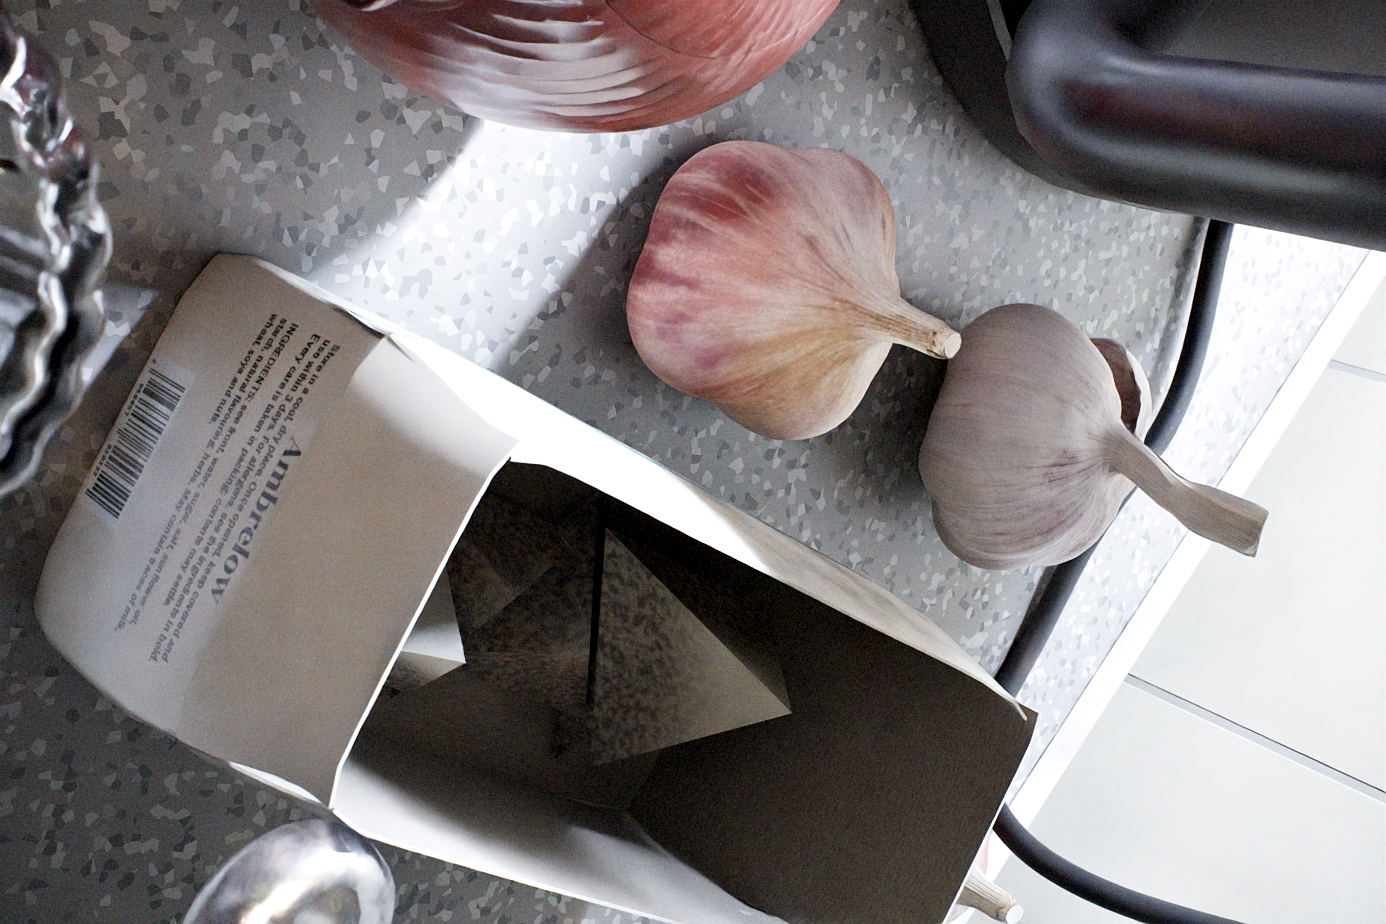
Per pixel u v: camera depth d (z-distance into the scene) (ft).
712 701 1.033
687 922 0.901
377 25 0.777
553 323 1.058
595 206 1.053
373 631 0.732
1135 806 1.448
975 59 1.154
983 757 1.040
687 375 1.047
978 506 1.209
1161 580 1.535
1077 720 1.508
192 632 0.789
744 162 1.023
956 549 1.267
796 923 1.082
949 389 1.232
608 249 1.068
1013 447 1.191
